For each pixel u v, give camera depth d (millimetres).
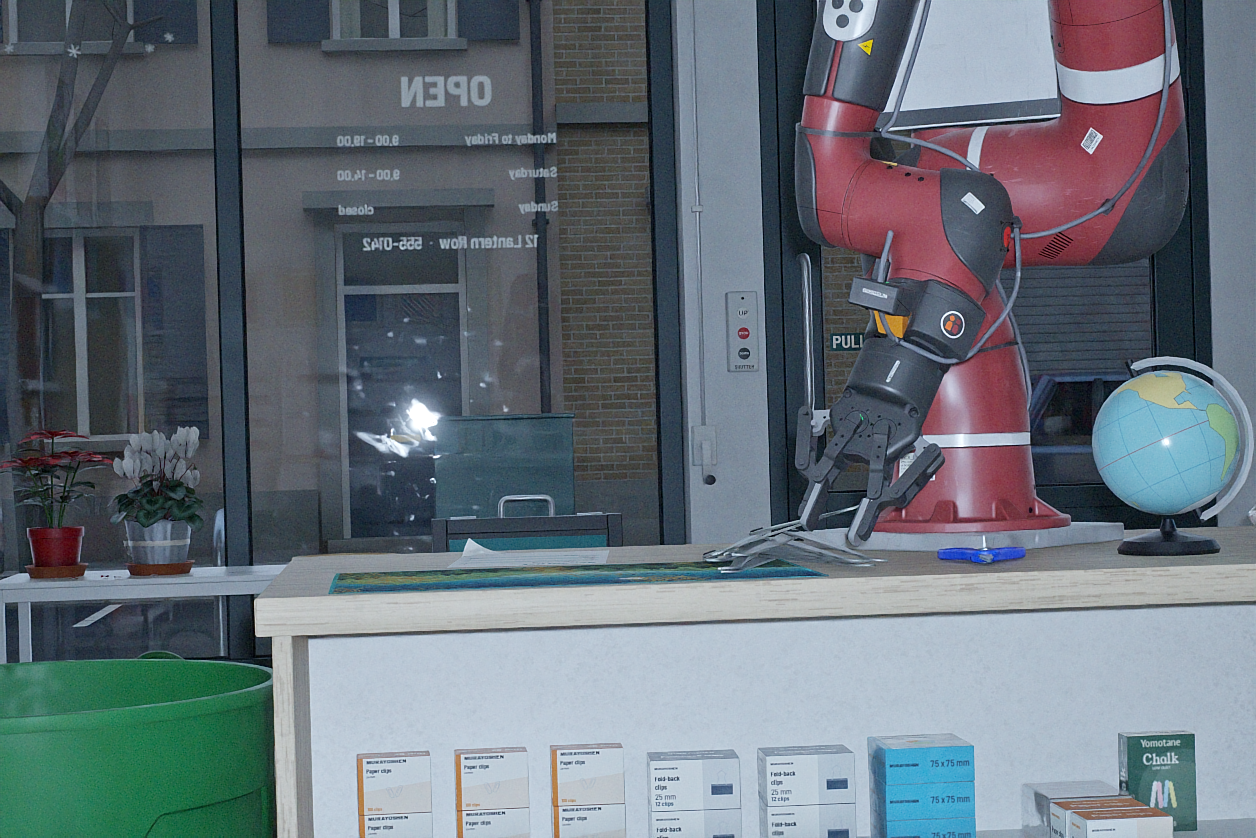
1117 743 2095
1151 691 2099
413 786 1973
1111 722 2095
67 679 2993
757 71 5563
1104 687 2094
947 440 2152
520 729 2043
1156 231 2033
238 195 5551
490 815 1980
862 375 1908
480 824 1979
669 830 1973
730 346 5510
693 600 1782
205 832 2557
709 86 5552
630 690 2052
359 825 1967
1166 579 1819
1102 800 1939
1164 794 2047
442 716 2036
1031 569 1835
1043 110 2150
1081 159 2011
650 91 5662
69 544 5161
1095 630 2094
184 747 2509
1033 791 2003
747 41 5561
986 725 2084
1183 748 2049
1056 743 2090
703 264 5549
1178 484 1945
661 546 2330
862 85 1990
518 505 5769
